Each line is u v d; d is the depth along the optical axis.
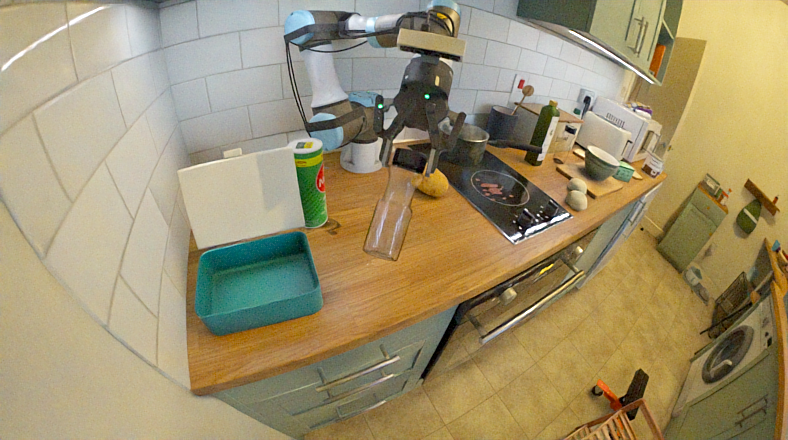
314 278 0.470
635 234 2.212
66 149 0.138
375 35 0.401
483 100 0.975
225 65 0.530
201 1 0.397
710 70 1.126
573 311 1.509
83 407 0.099
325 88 0.538
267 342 0.379
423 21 0.359
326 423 0.836
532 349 1.318
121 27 0.214
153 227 0.341
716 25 0.834
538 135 0.844
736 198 1.239
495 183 0.770
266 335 0.387
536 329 1.413
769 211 0.881
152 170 0.366
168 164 0.452
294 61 0.610
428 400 1.113
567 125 0.880
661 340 1.296
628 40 0.652
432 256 0.544
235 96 0.594
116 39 0.208
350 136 0.615
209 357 0.342
